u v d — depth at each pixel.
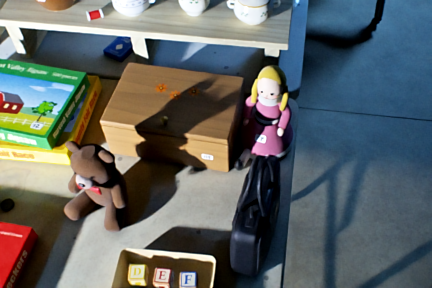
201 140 1.063
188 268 0.988
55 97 1.167
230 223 1.051
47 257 1.015
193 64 1.368
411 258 1.768
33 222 1.068
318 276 1.737
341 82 2.336
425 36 2.524
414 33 2.542
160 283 0.934
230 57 1.381
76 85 1.190
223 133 1.052
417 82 2.320
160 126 1.071
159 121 1.080
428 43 2.490
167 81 1.158
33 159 1.158
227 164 1.110
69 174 1.146
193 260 0.984
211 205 1.081
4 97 1.173
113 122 1.083
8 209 1.085
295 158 2.064
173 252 0.975
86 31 1.276
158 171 1.143
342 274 1.738
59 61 1.394
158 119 1.084
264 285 0.963
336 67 2.402
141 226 1.053
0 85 1.199
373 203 1.916
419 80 2.328
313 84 2.334
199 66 1.362
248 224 0.880
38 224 1.065
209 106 1.103
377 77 2.349
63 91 1.179
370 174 2.001
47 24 1.280
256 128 1.122
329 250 1.798
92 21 1.280
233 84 1.144
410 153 2.061
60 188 1.122
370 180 1.983
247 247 0.880
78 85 1.190
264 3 1.196
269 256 1.001
